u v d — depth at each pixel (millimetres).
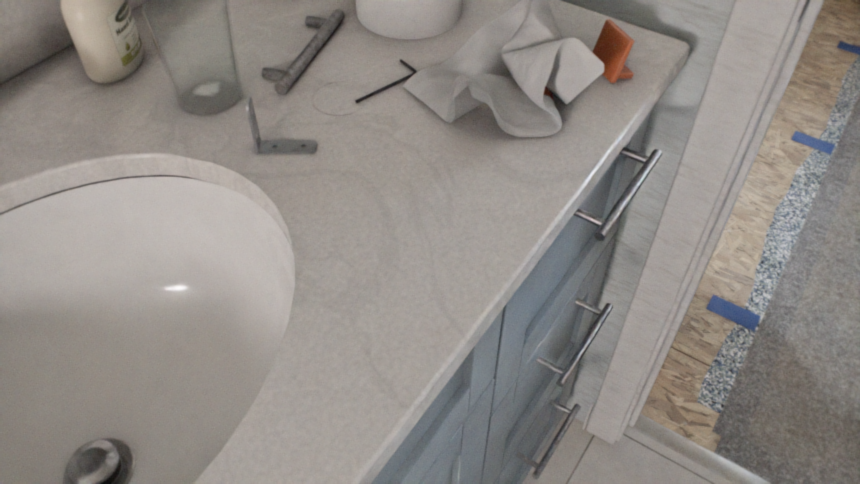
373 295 506
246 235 637
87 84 671
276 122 634
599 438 1363
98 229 643
